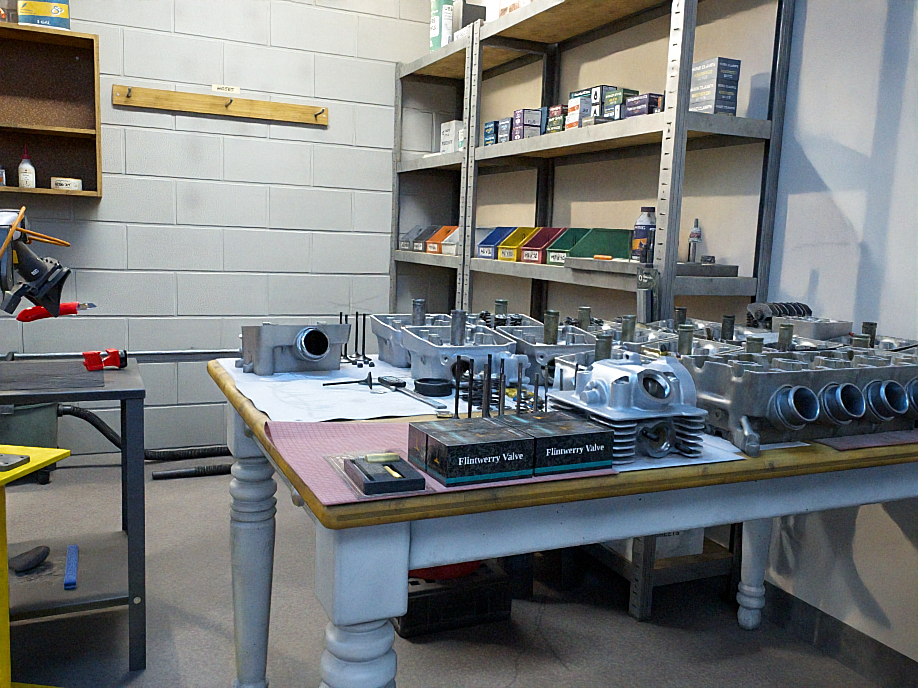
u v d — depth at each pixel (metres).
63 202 3.362
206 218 3.604
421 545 0.941
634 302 2.771
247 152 3.638
